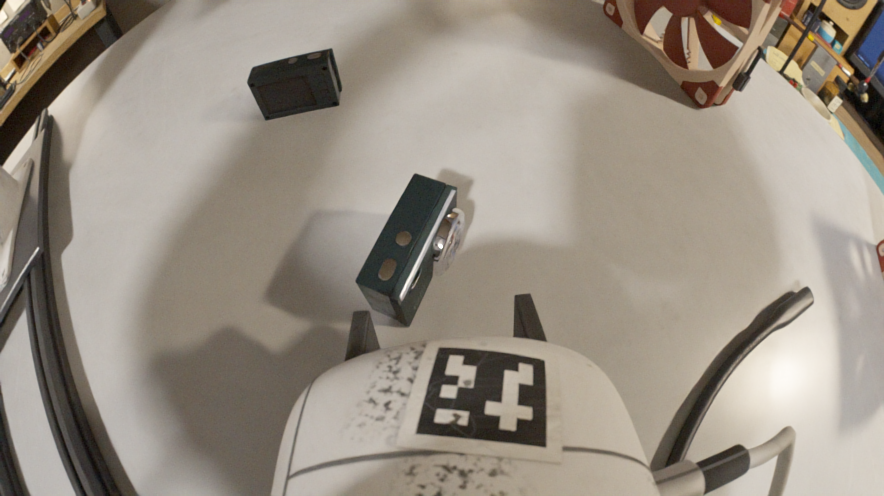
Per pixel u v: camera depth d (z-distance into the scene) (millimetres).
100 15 532
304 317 143
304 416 61
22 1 401
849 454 99
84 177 181
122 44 268
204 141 185
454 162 173
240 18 248
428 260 131
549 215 162
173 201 168
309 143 180
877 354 122
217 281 149
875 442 96
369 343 94
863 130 401
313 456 52
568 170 172
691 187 170
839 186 180
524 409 53
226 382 131
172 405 125
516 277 150
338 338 140
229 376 132
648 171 173
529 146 178
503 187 168
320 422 57
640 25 216
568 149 177
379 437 51
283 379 133
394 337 140
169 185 172
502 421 51
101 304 142
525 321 90
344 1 245
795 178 178
